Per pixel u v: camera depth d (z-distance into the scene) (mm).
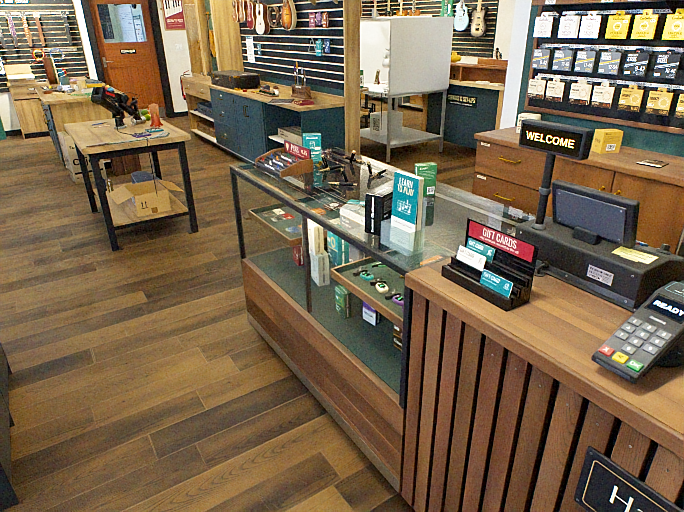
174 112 8944
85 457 1916
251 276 2391
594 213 1140
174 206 3942
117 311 2898
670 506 801
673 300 913
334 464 1867
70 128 3950
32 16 7324
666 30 2246
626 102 2489
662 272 1098
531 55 3003
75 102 5353
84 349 2561
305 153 2133
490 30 7965
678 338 862
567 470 1000
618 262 1089
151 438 2000
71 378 2350
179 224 4148
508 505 1166
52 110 5262
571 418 940
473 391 1170
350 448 1936
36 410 2157
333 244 1830
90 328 2739
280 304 2148
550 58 2881
